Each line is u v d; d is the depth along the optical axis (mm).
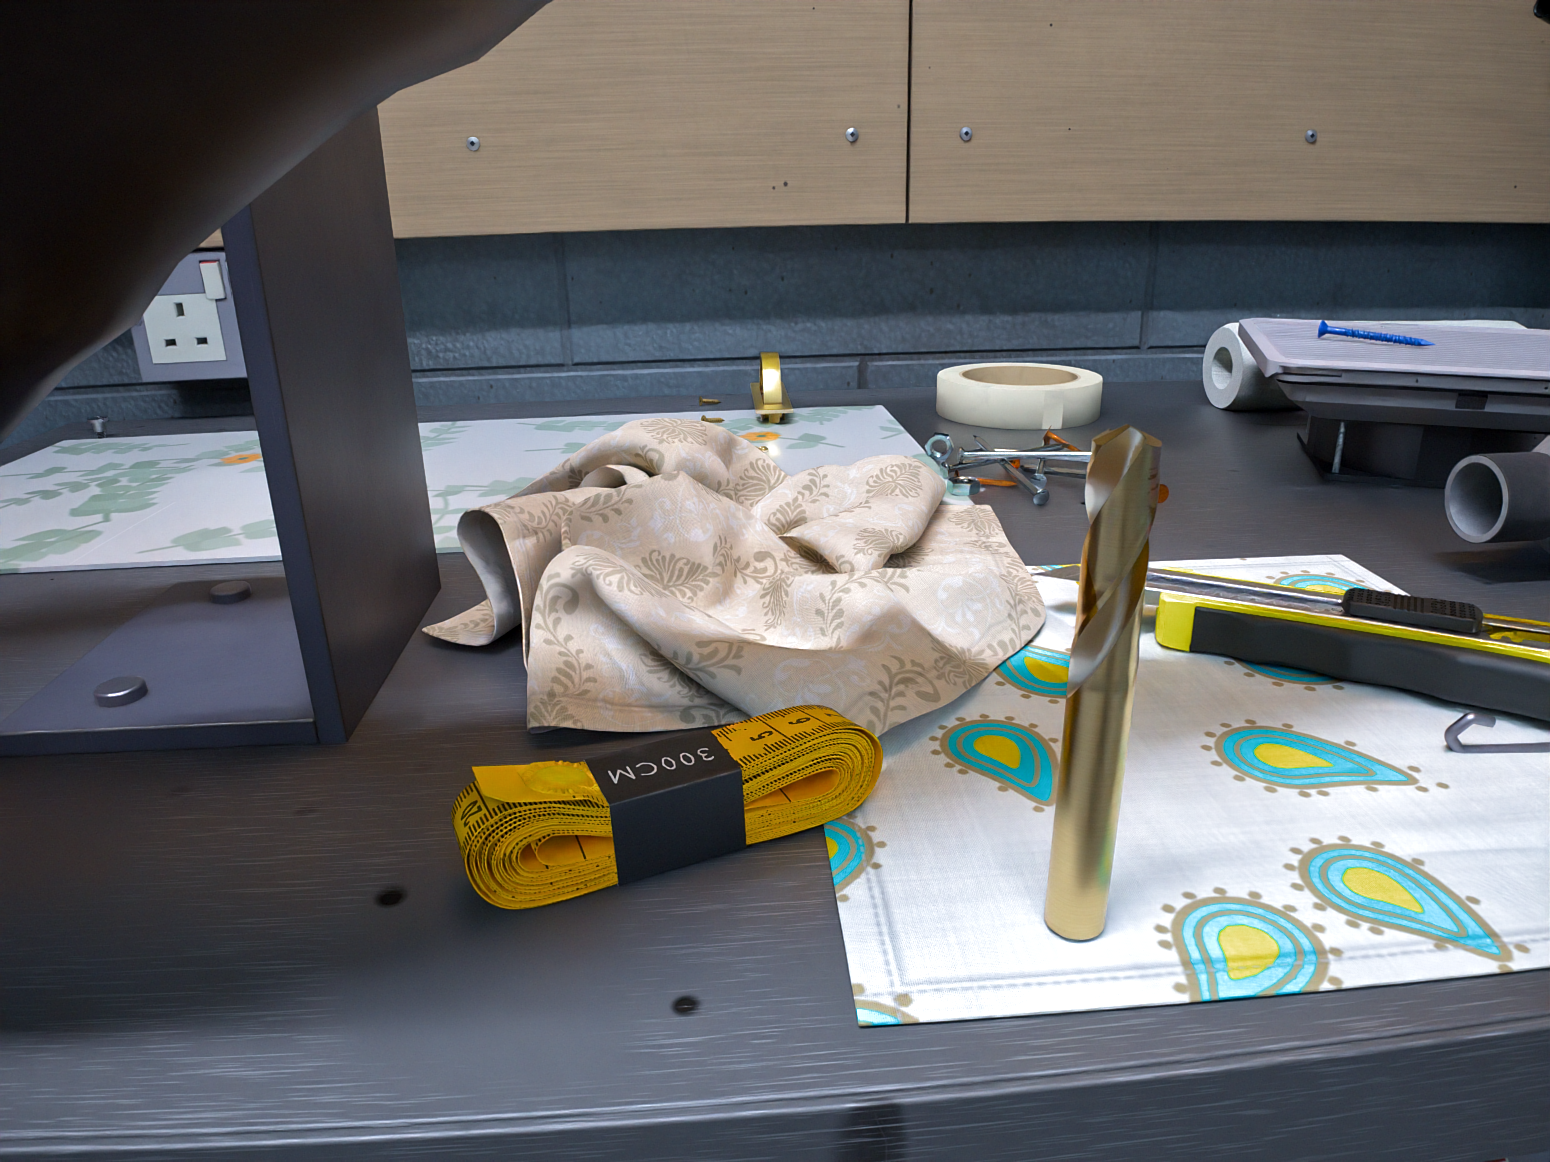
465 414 712
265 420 247
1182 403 700
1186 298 781
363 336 309
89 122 118
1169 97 695
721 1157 166
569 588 300
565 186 685
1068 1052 174
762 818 231
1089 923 195
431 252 725
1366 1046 172
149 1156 157
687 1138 164
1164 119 700
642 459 388
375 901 216
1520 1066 176
